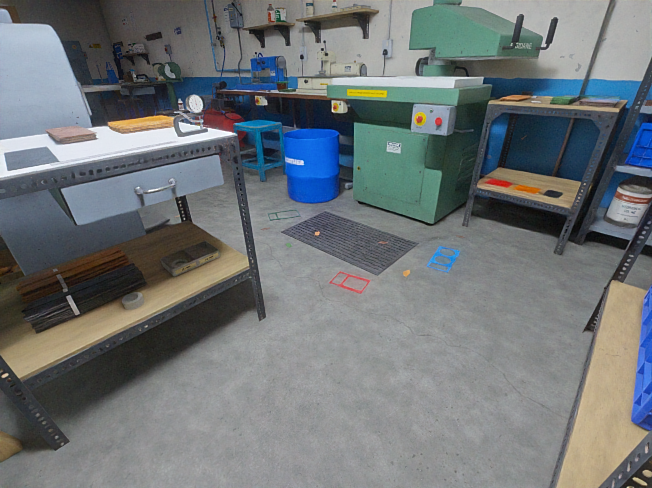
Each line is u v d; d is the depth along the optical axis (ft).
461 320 4.503
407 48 8.398
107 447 3.056
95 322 3.205
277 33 11.373
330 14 8.877
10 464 2.918
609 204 6.685
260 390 3.590
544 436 3.063
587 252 6.026
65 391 3.607
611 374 2.686
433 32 6.341
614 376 2.668
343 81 6.569
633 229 5.845
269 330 4.413
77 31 21.354
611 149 6.328
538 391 3.493
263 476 2.821
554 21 5.257
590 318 4.103
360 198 8.188
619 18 5.561
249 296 5.080
